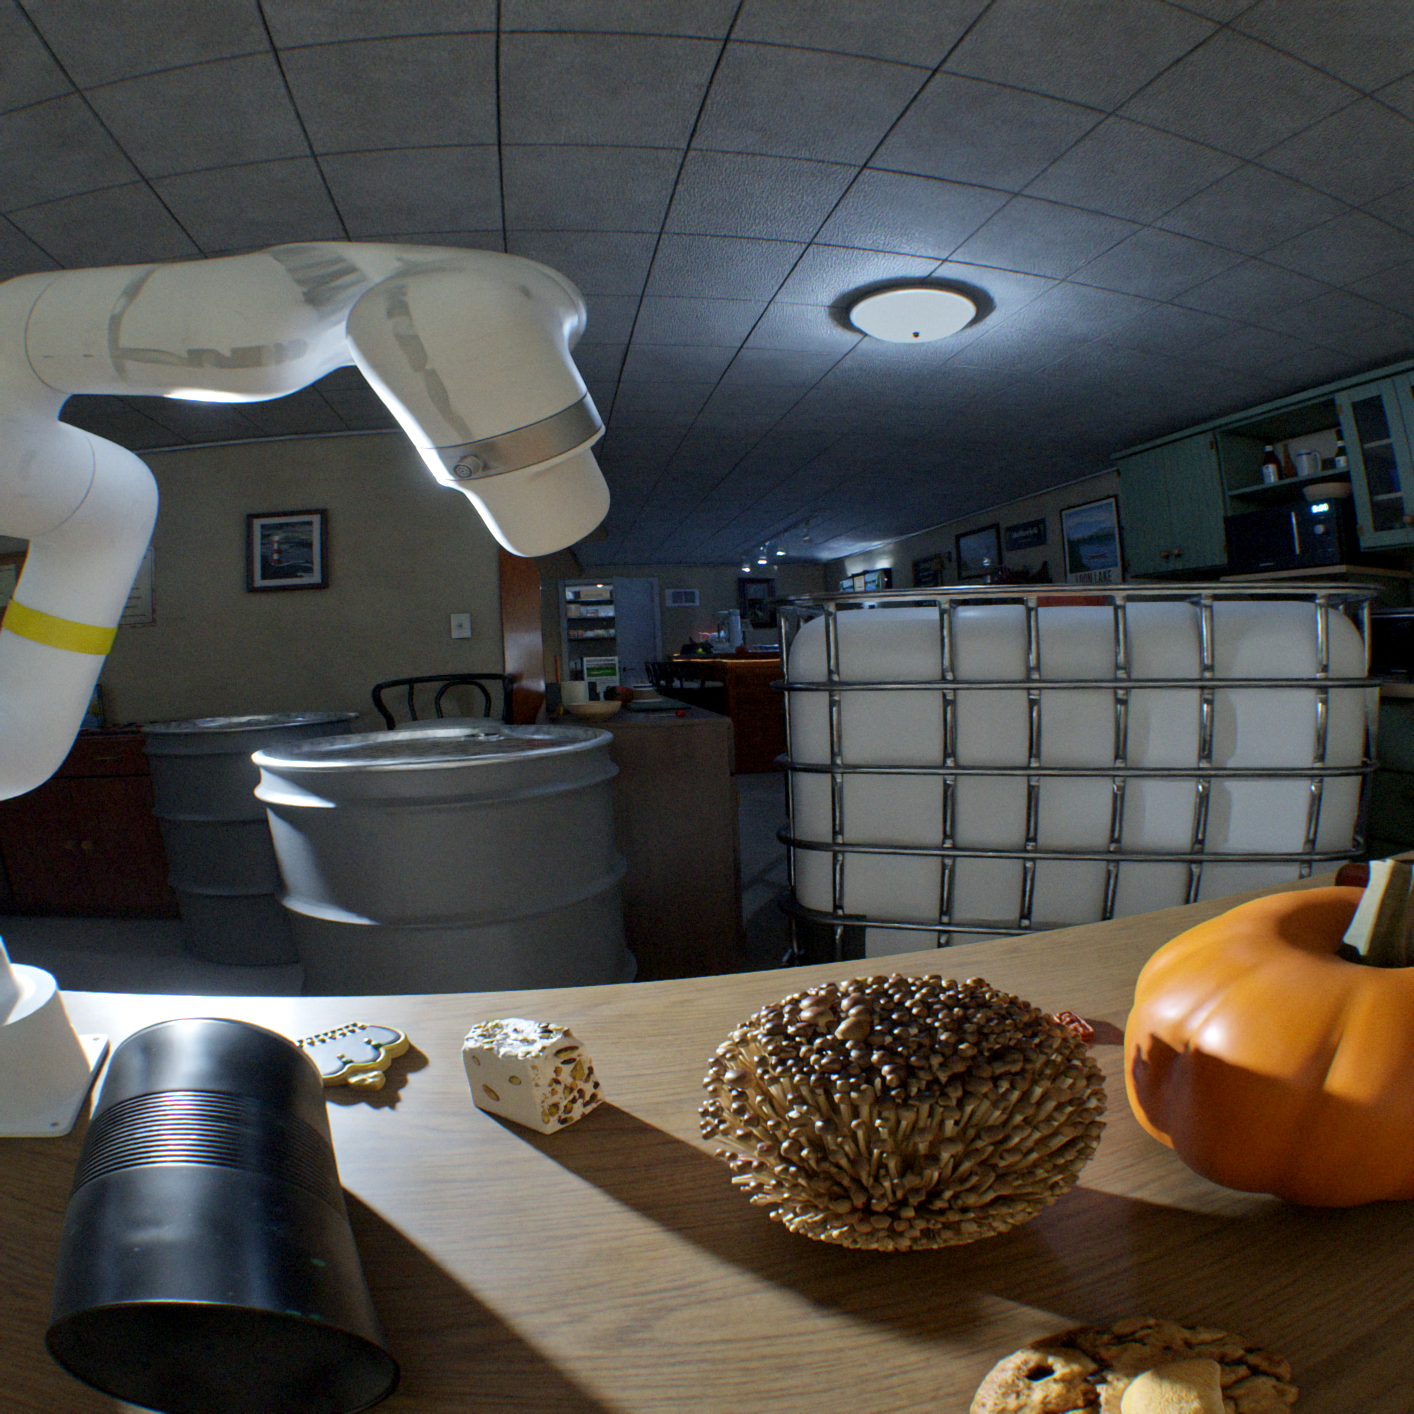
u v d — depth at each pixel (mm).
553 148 1017
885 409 2707
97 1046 365
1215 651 1296
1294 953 248
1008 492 4237
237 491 2589
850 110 914
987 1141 196
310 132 853
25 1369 97
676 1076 388
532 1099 327
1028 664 1412
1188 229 1207
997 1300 193
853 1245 206
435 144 960
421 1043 423
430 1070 389
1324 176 872
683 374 2302
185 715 2642
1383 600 2045
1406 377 1620
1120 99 785
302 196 1060
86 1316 122
